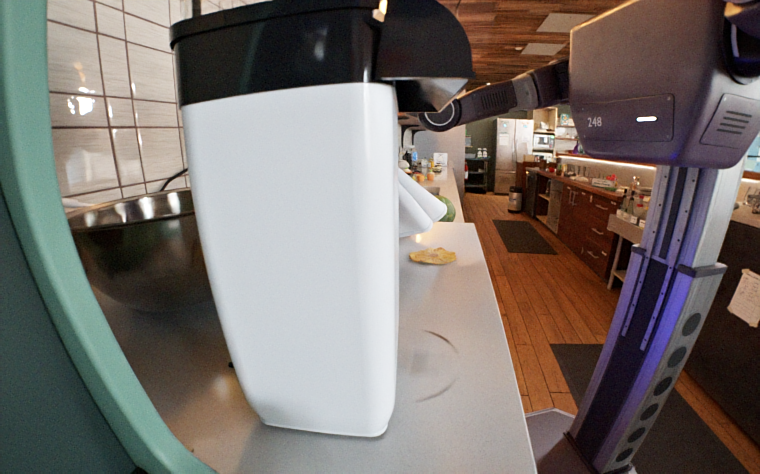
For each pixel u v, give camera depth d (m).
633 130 0.385
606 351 0.654
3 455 0.060
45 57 0.057
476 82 5.775
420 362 0.253
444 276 0.425
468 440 0.173
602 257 2.246
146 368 0.228
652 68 0.327
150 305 0.273
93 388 0.088
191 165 0.124
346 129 0.114
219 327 0.301
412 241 0.581
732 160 0.330
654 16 0.307
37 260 0.070
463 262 0.473
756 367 0.823
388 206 0.130
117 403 0.086
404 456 0.164
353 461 0.161
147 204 0.415
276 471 0.152
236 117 0.115
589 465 0.666
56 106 0.328
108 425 0.096
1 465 0.059
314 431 0.179
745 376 0.862
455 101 0.600
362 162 0.118
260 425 0.185
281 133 0.116
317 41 0.102
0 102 0.053
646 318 0.538
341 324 0.142
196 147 0.120
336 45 0.102
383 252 0.134
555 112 5.892
